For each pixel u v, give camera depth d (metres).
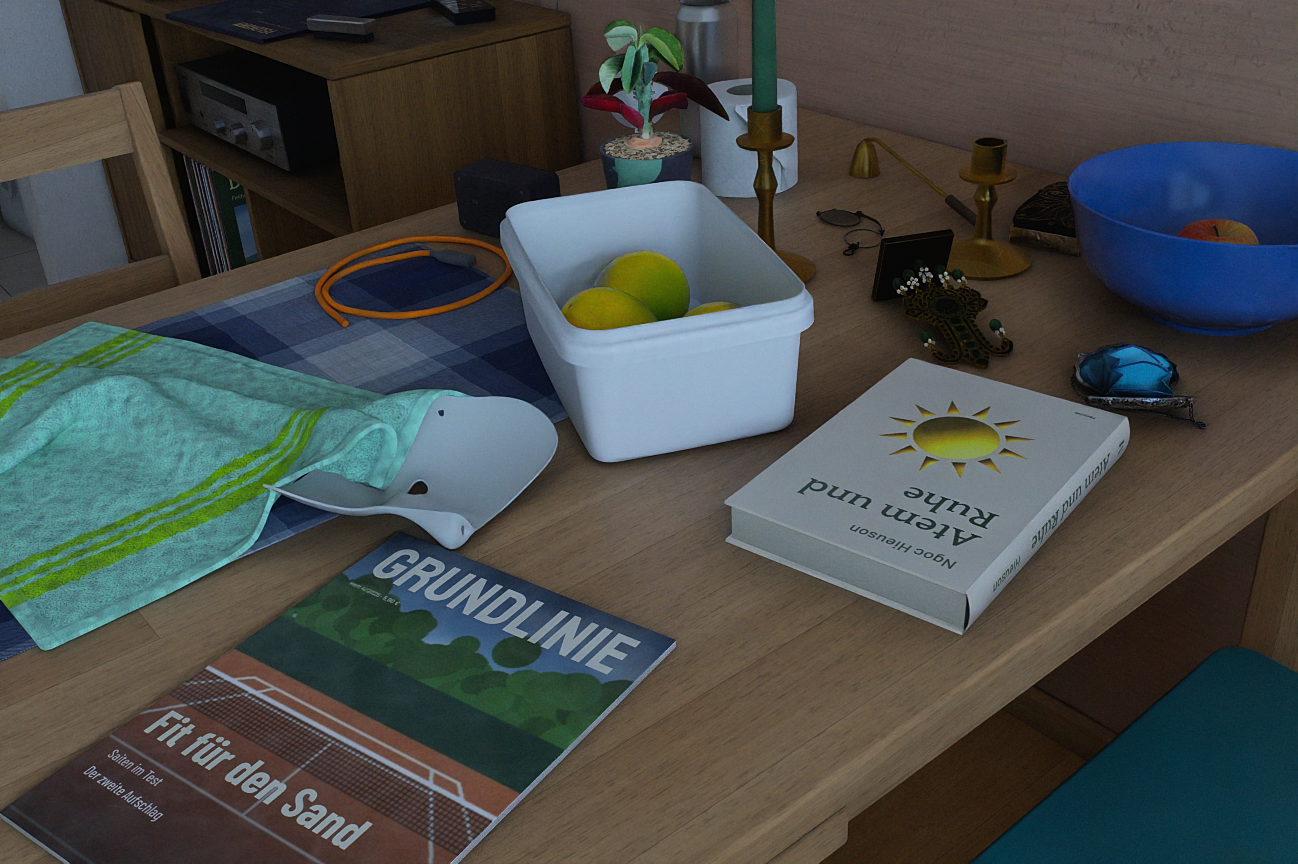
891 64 1.504
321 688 0.691
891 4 1.473
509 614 0.739
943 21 1.425
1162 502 0.811
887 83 1.519
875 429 0.849
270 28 1.908
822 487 0.791
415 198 1.871
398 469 0.874
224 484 0.874
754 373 0.873
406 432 0.882
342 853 0.590
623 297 0.929
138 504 0.862
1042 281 1.113
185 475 0.888
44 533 0.838
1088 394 0.936
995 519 0.752
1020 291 1.097
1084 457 0.805
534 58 1.915
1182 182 1.112
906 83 1.497
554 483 0.869
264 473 0.883
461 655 0.709
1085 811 0.985
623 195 1.061
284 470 0.877
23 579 0.794
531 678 0.689
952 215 1.259
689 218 1.077
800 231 1.243
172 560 0.804
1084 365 0.949
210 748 0.655
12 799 0.638
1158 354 0.943
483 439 0.891
